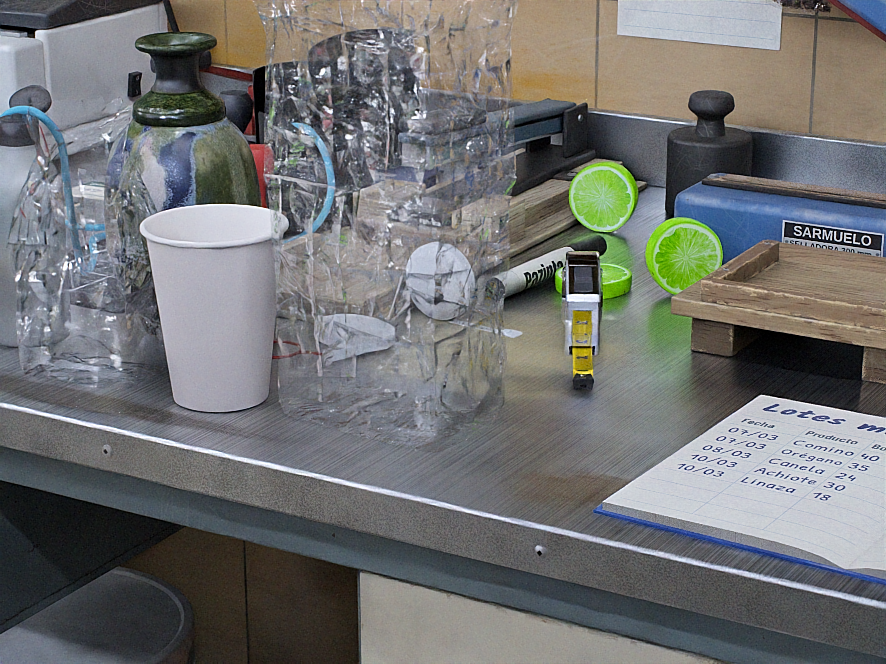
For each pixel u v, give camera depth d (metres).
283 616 2.216
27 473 1.339
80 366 1.369
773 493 1.146
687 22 1.793
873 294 1.383
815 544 1.084
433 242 1.450
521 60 1.887
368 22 1.958
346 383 1.337
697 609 1.089
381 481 1.183
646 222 1.699
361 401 1.306
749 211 1.518
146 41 1.383
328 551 1.231
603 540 1.107
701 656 1.128
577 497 1.160
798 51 1.752
